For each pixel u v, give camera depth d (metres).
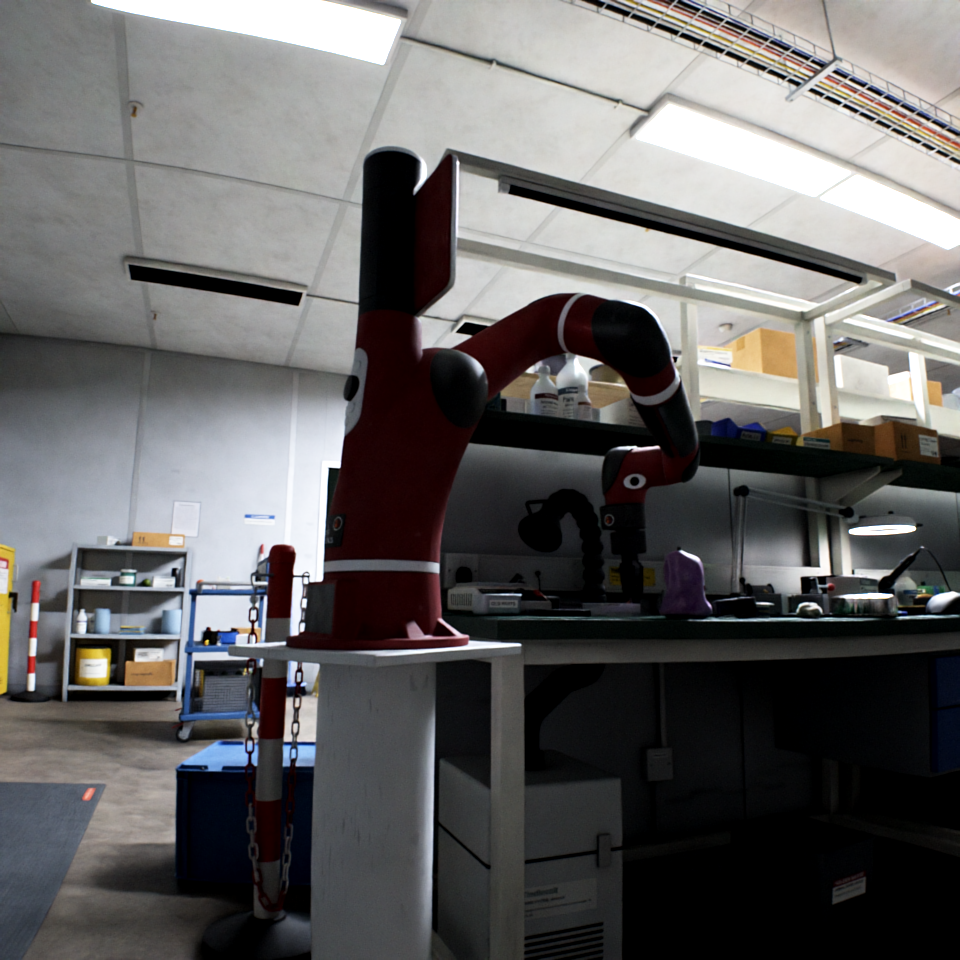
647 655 1.167
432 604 0.786
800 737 1.773
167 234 4.285
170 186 3.772
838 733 1.665
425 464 0.784
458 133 3.363
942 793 1.956
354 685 0.738
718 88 3.017
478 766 1.508
